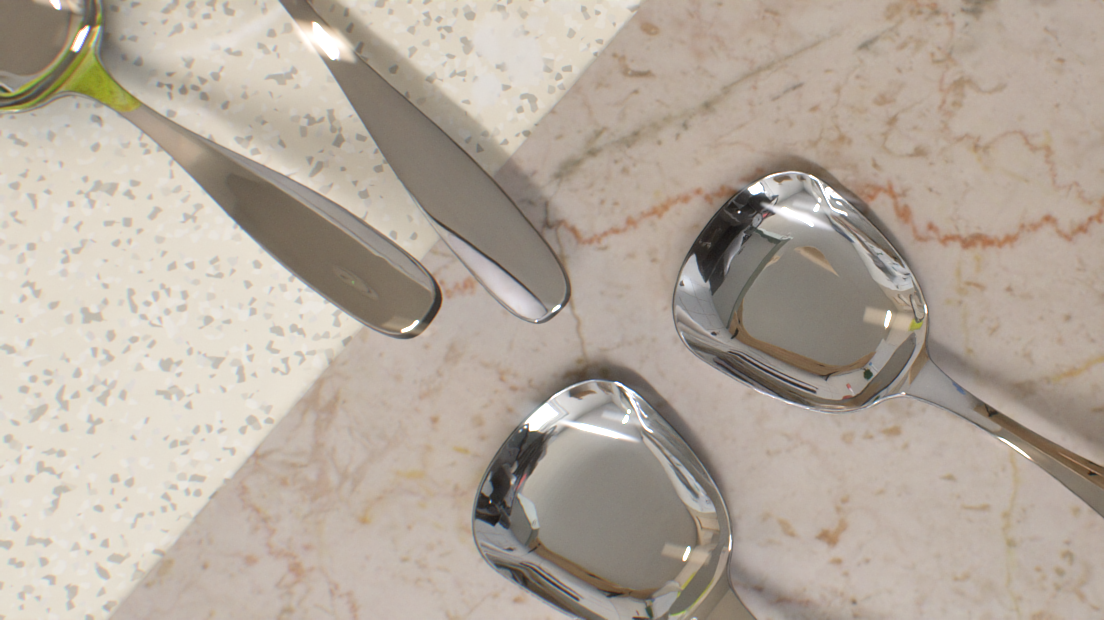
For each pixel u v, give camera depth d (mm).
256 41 470
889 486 446
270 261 459
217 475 448
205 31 471
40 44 466
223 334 455
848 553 442
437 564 442
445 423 449
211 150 421
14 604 442
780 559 442
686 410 449
